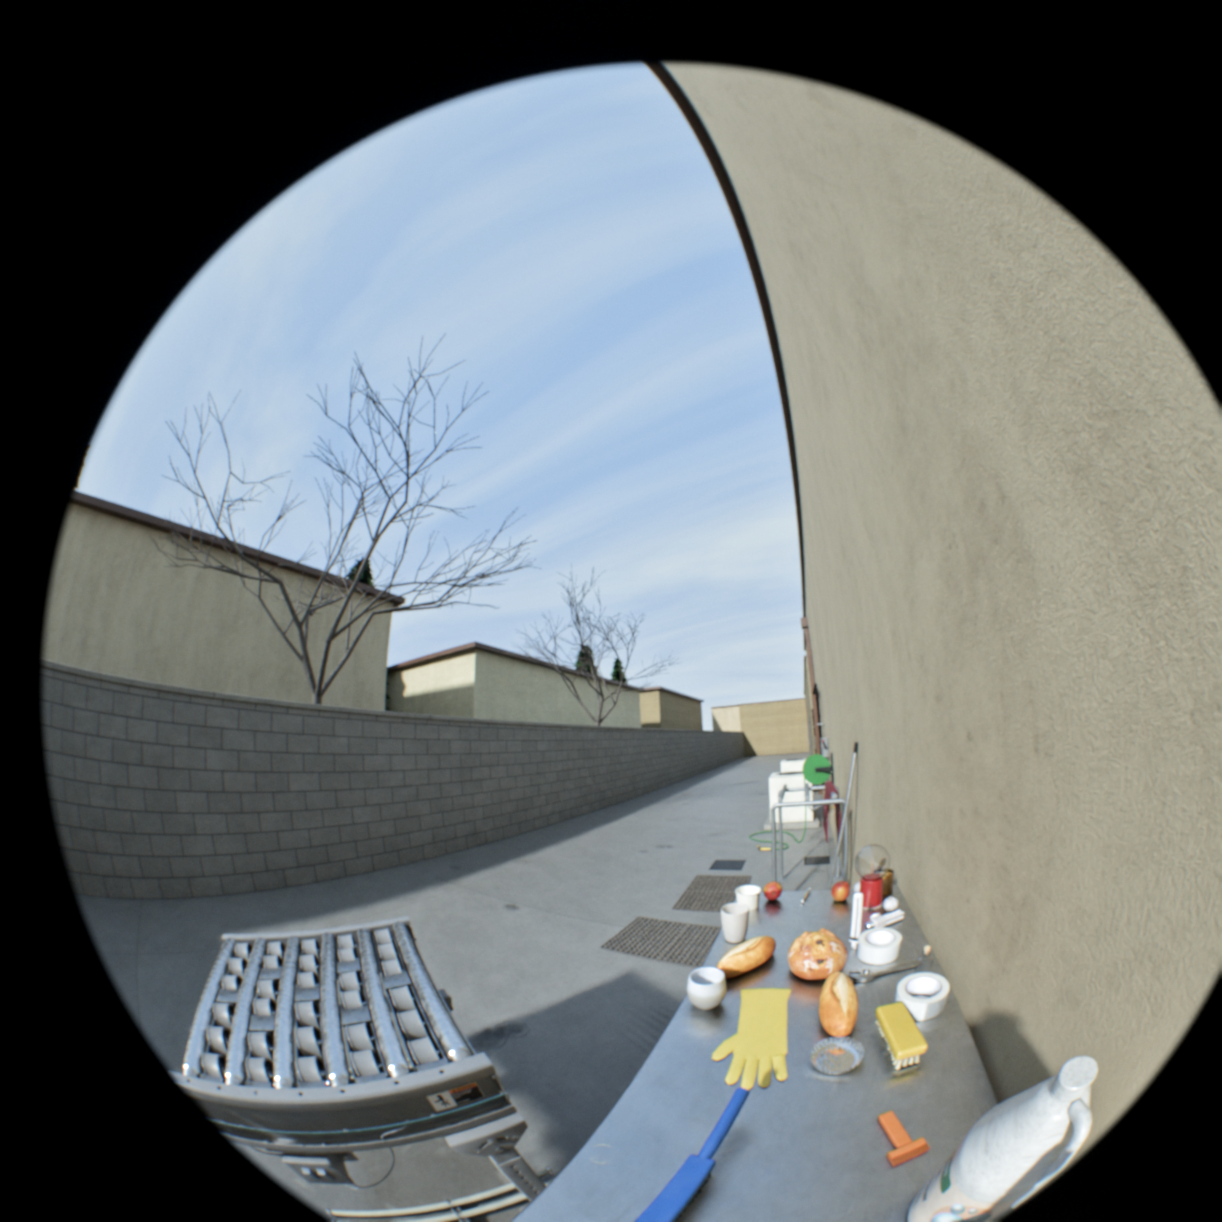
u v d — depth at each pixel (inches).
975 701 23.37
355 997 22.90
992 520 16.38
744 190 25.35
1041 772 14.04
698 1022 23.10
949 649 27.89
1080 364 3.90
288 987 18.85
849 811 114.04
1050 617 12.51
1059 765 12.27
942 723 31.15
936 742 33.08
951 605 26.04
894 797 52.27
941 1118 7.15
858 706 86.69
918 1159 4.94
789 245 27.51
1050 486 9.72
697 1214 5.14
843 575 83.85
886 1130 8.08
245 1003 11.94
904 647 42.54
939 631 29.80
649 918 111.69
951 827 28.08
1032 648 14.71
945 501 22.45
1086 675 9.95
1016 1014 9.96
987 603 19.59
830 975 24.84
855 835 98.46
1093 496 6.95
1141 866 4.84
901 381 21.68
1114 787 7.63
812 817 216.91
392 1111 11.57
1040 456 9.59
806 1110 11.95
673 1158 9.48
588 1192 6.57
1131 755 6.69
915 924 31.63
